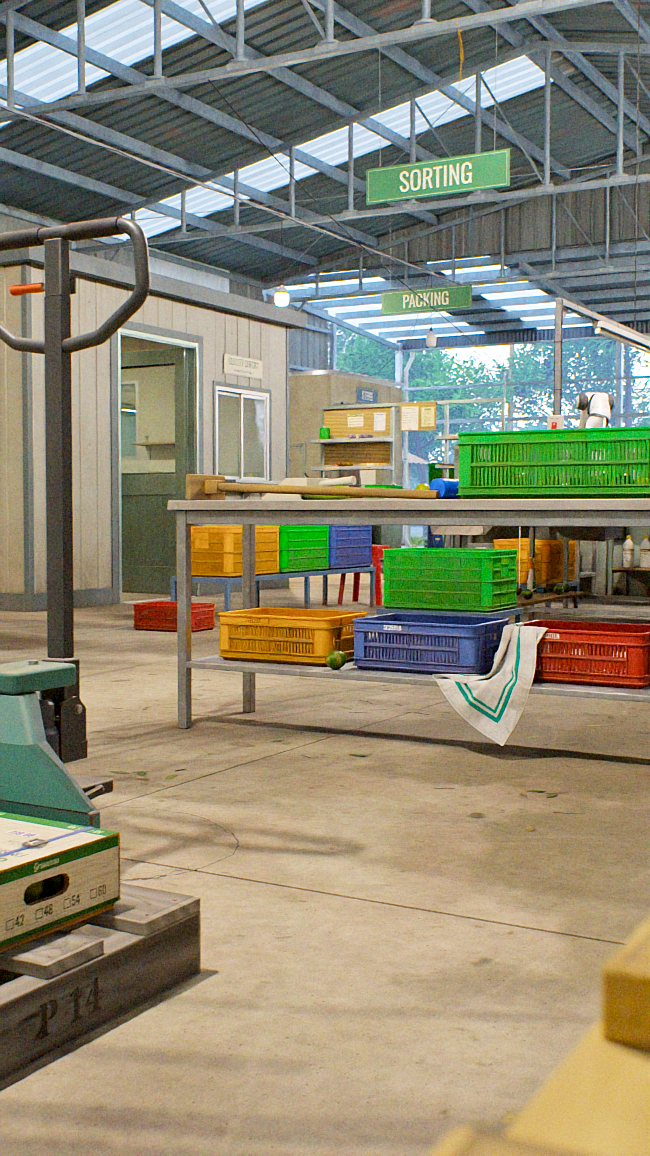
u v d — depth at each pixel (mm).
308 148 14846
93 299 9429
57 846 1795
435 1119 1476
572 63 13749
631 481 3376
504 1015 1781
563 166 16928
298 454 16828
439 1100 1524
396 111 14223
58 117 12664
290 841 2721
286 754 3698
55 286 2340
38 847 1789
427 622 4111
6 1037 1577
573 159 16835
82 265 9114
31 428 8879
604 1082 298
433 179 8557
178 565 4112
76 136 10766
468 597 6413
